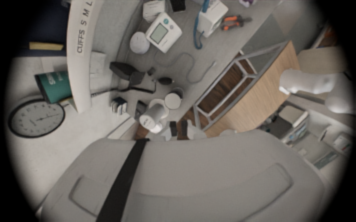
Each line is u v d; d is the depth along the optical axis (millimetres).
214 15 130
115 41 208
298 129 373
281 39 452
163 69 345
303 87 137
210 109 1366
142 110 453
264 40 579
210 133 559
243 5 122
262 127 1023
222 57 278
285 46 162
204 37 245
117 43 224
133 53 308
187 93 395
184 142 54
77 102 96
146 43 258
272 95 327
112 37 183
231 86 1091
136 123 1540
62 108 112
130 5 128
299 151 363
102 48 180
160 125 516
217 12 123
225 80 1062
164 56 311
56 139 121
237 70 942
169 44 258
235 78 1012
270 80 288
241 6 127
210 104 1316
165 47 262
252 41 653
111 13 108
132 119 1139
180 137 1859
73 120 199
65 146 170
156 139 66
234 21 177
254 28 167
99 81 267
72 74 63
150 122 319
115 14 120
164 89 399
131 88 395
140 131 1977
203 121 1524
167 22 184
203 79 347
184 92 395
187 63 318
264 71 287
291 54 163
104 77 283
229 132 493
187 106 434
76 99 91
